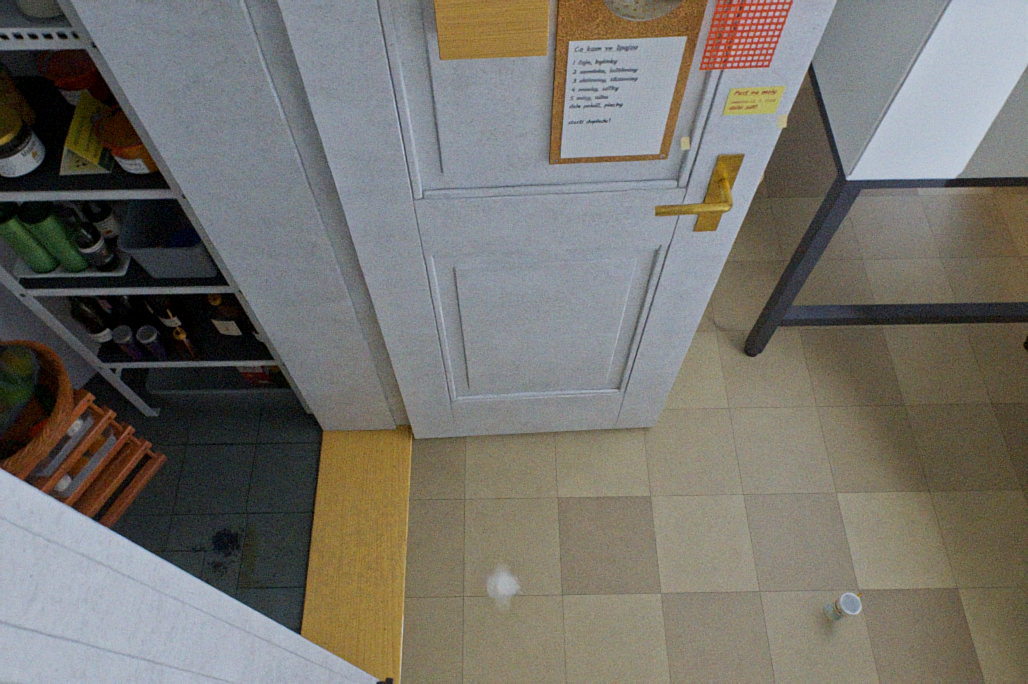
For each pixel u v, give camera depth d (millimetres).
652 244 1338
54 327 1700
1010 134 1407
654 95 1027
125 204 1670
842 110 1521
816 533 1973
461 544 1966
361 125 1053
